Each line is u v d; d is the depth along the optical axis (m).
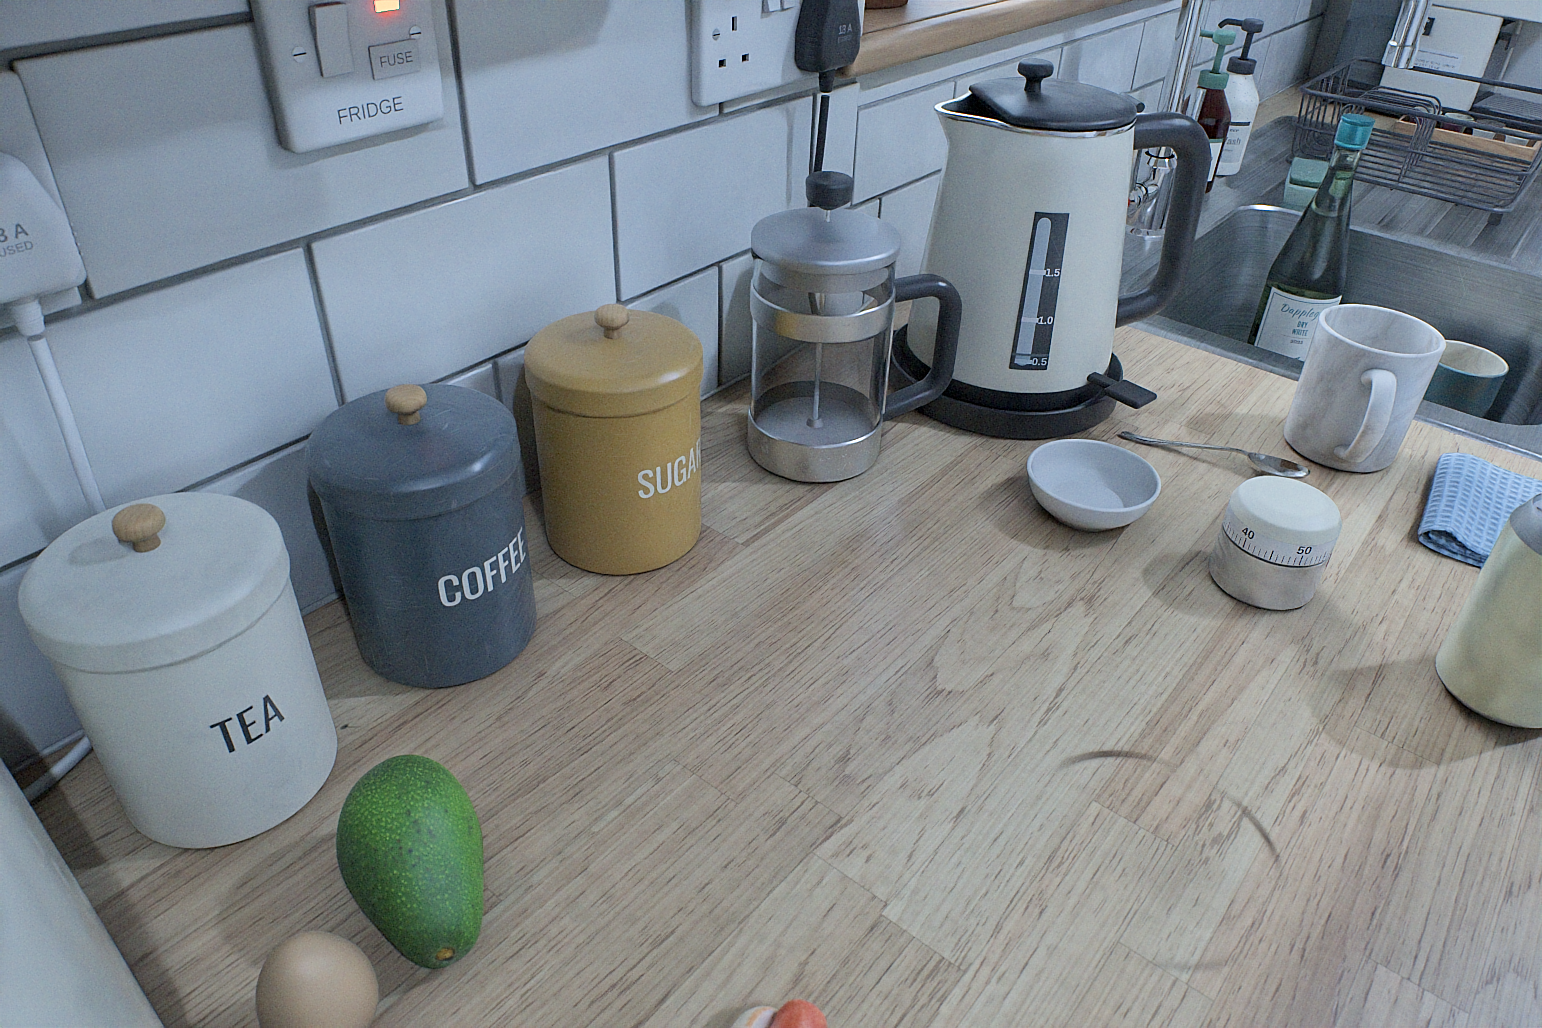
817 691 0.558
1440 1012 0.419
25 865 0.249
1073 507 0.655
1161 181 1.072
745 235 0.771
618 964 0.428
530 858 0.469
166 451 0.497
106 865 0.457
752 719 0.541
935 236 0.758
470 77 0.545
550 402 0.572
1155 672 0.577
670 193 0.694
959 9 0.889
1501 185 1.254
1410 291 1.152
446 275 0.582
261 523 0.448
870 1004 0.417
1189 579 0.644
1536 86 1.575
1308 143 1.346
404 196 0.543
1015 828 0.489
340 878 0.457
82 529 0.439
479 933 0.420
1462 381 1.054
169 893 0.447
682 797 0.499
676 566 0.641
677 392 0.577
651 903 0.452
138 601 0.403
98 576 0.411
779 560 0.648
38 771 0.498
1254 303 1.262
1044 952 0.438
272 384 0.526
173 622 0.399
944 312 0.714
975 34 0.876
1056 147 0.680
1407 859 0.479
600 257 0.667
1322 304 1.138
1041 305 0.729
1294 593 0.612
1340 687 0.571
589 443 0.579
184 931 0.433
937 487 0.719
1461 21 1.455
